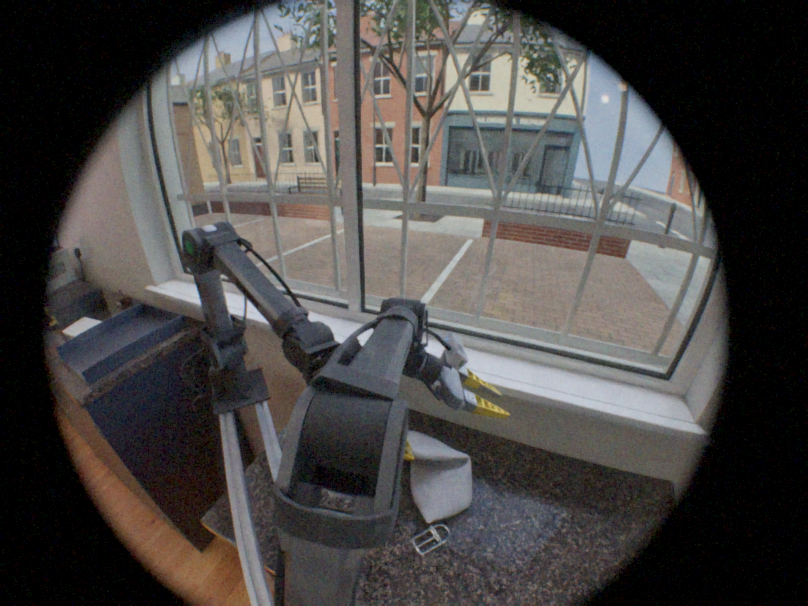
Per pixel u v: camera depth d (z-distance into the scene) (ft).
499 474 1.974
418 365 1.632
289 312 1.589
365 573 1.455
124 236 3.196
